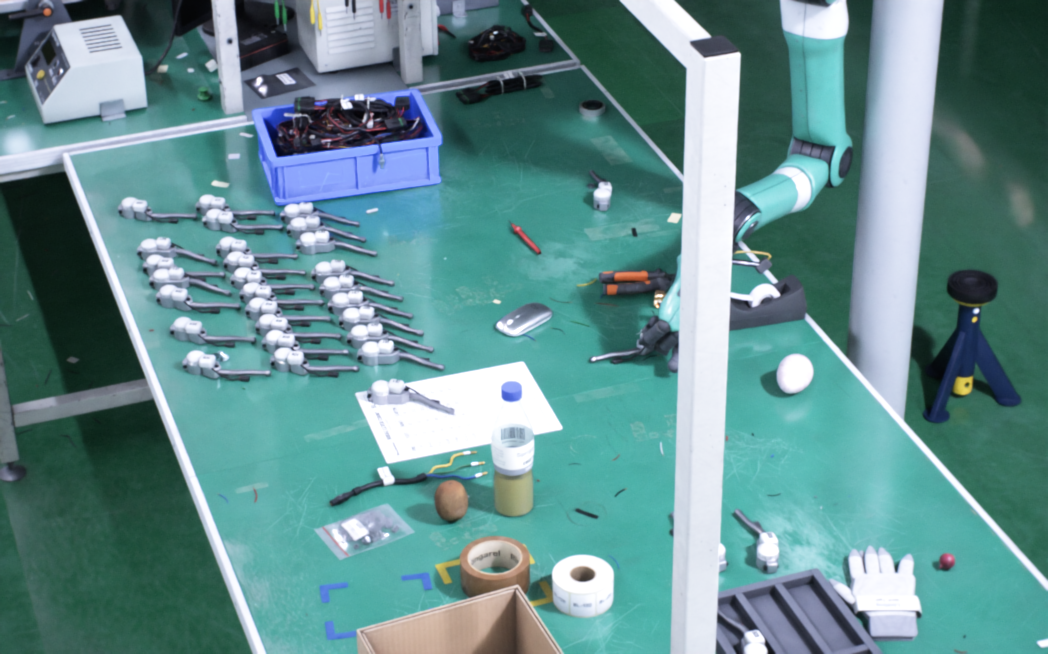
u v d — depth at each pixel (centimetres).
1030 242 573.1
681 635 246.7
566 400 371.2
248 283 399.1
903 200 397.2
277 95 472.4
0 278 566.1
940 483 349.6
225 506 347.4
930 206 590.3
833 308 547.1
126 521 477.3
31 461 496.9
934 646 316.2
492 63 484.0
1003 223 581.8
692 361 227.0
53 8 476.8
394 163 432.2
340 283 399.5
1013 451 494.1
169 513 479.5
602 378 376.8
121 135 457.3
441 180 438.4
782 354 382.3
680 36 215.4
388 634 299.6
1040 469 488.2
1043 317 541.9
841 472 352.5
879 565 329.9
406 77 475.2
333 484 351.9
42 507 482.1
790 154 396.3
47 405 485.7
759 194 371.9
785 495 347.5
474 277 406.1
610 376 377.2
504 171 441.2
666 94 650.5
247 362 382.8
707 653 248.3
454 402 370.9
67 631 446.3
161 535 472.9
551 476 352.8
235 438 363.3
